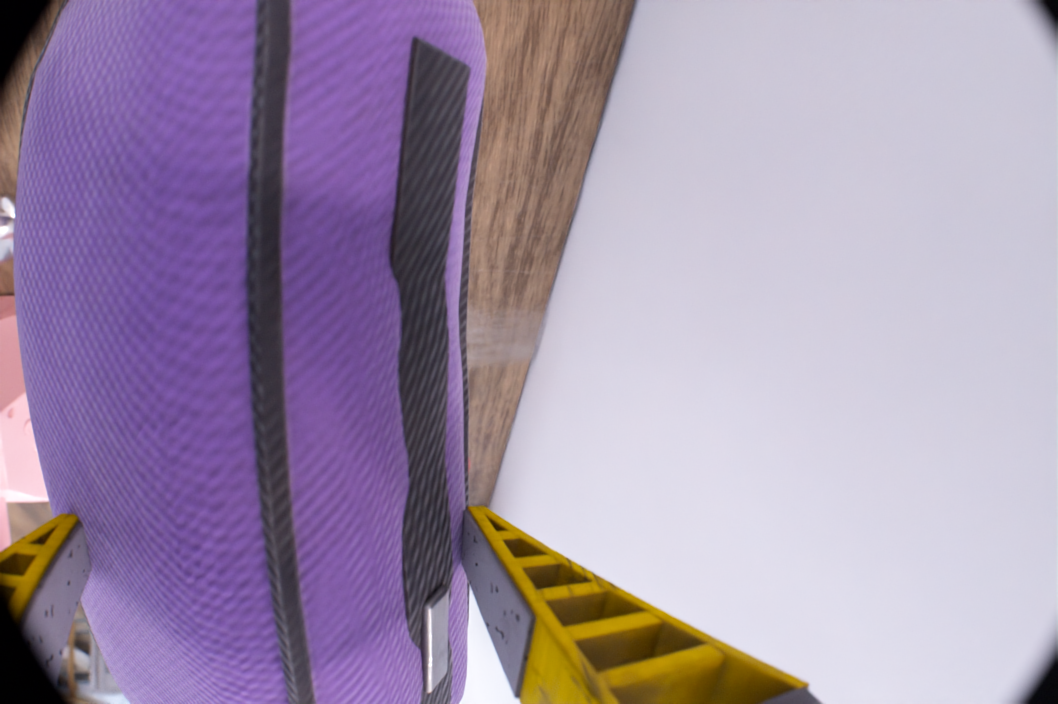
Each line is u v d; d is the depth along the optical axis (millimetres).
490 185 292
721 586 220
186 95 63
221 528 74
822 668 168
